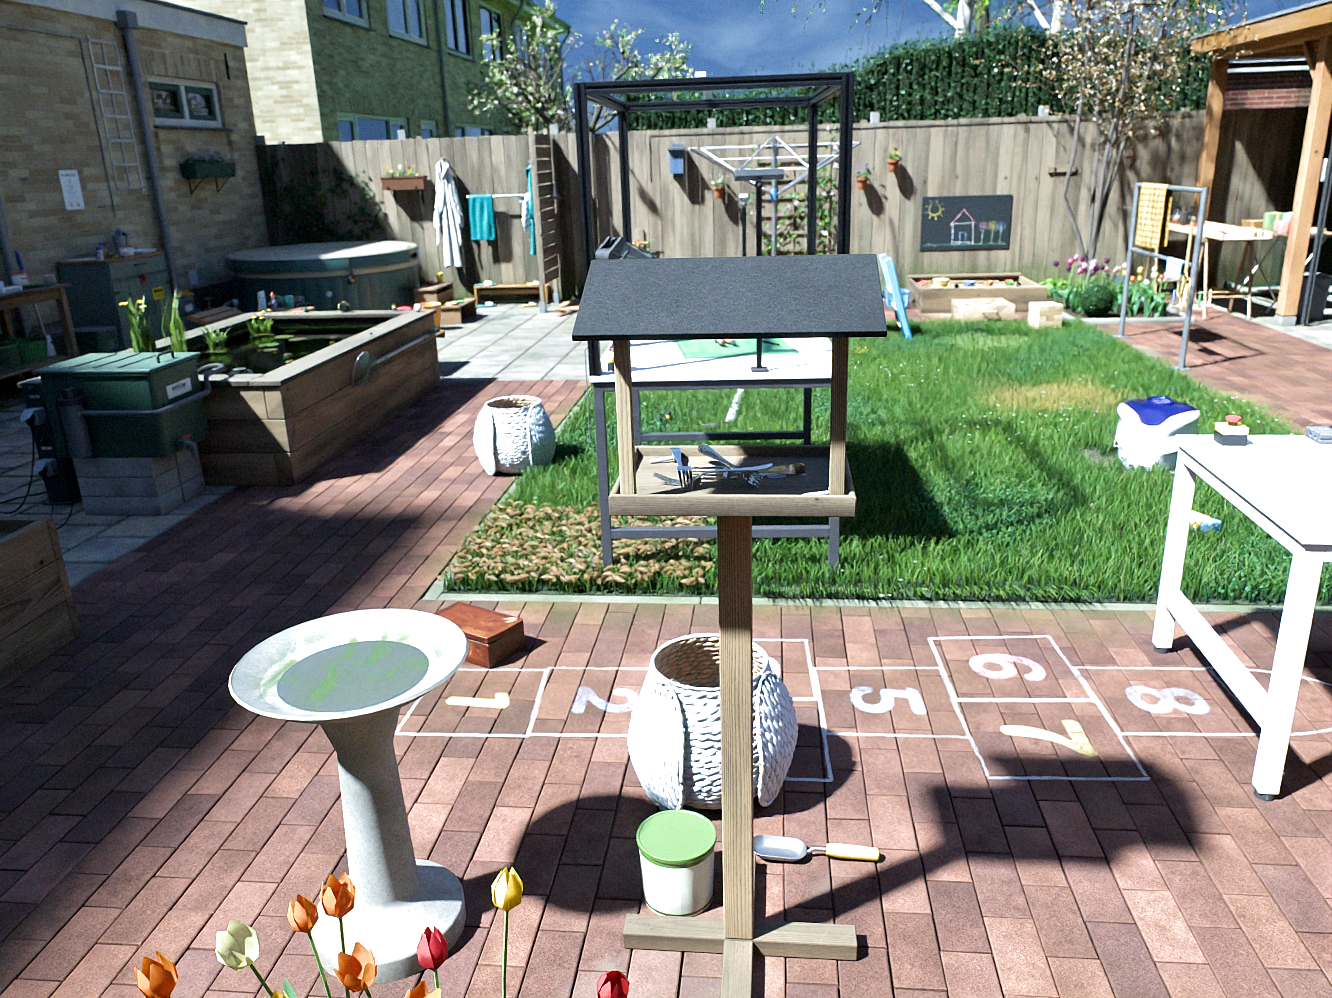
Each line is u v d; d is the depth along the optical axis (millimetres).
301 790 2652
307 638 2089
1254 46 9143
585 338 1487
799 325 1460
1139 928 2098
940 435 5455
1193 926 2099
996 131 10496
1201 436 3013
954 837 2387
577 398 6901
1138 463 4879
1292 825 2391
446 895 2153
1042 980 1972
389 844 2040
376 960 2005
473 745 2832
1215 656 2750
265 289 9707
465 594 3825
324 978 1652
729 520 1755
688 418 5961
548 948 2092
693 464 1851
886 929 2118
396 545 4349
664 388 3627
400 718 2981
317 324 7300
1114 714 2881
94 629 3634
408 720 2970
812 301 1505
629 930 2078
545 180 10708
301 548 4344
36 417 4836
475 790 2627
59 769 2787
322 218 11458
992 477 4964
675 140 10856
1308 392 6410
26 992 2025
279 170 11405
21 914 2240
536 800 2583
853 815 2478
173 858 2405
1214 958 2011
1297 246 8440
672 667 2673
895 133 10604
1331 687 2981
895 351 7920
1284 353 7580
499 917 2184
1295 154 10272
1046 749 2723
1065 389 6467
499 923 2167
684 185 10996
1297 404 6139
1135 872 2254
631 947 2080
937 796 2542
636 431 5109
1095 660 3181
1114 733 2787
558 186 11139
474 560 3971
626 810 2527
